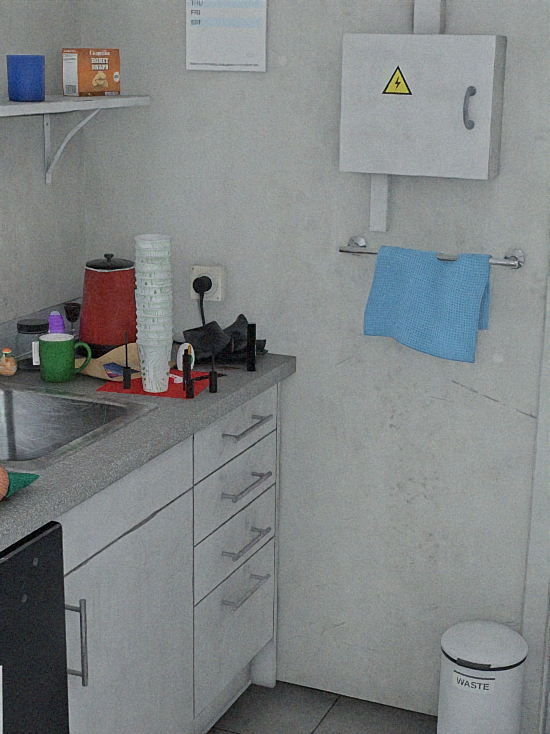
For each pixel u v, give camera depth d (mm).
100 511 2256
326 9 2761
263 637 3090
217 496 2731
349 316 2910
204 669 2774
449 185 2741
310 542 3094
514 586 2900
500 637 2792
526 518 2849
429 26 2635
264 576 2954
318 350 2963
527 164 2661
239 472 2830
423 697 3067
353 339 2920
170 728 2643
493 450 2843
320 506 3059
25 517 1956
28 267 2931
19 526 1943
